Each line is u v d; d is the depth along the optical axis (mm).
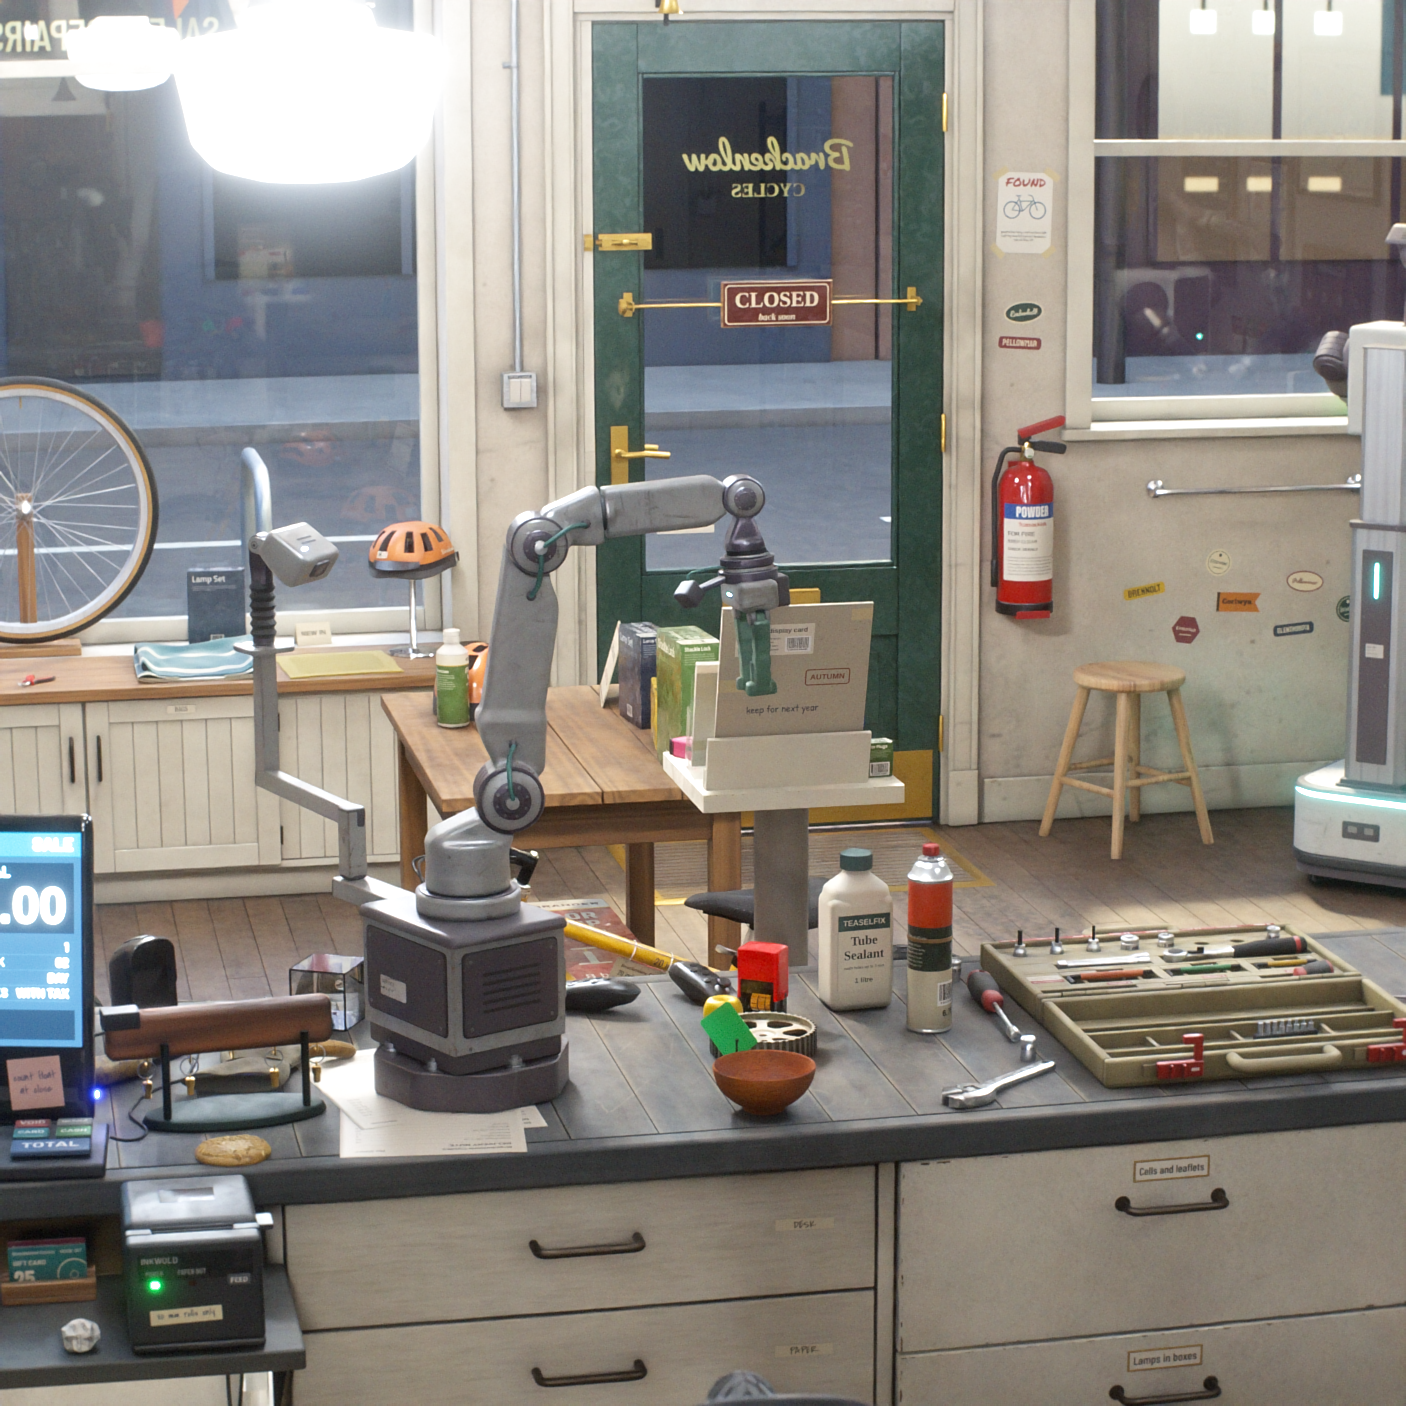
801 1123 3939
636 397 8757
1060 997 4312
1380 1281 4114
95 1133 3843
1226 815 9234
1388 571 8236
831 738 4637
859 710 4635
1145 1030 4201
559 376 8689
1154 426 9058
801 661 4582
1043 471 8873
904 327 8865
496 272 8621
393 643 8758
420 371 8809
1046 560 8897
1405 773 8335
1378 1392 4144
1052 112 8835
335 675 8325
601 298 8689
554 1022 4018
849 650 4589
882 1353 4006
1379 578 8252
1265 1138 4043
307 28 4941
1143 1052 4133
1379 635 8277
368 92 4902
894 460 8935
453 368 8630
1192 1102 4001
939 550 9001
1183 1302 4064
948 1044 4235
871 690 9044
